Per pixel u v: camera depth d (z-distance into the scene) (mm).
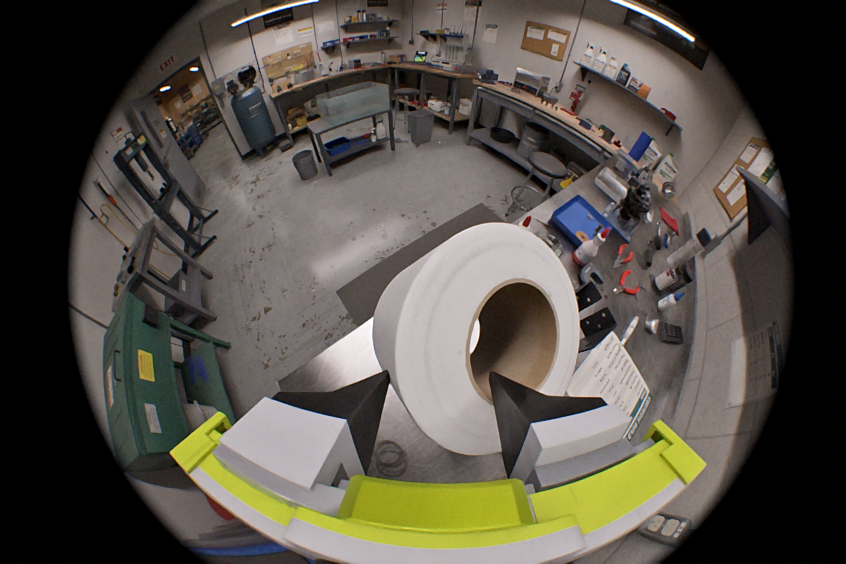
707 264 411
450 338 100
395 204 1806
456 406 96
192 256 1418
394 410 316
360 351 360
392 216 1735
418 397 90
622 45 564
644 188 435
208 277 1317
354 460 55
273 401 56
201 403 705
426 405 91
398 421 307
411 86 3069
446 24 1609
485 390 135
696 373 251
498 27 1275
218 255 1481
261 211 1757
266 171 2133
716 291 305
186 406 500
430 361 95
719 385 144
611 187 708
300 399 64
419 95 2683
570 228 535
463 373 100
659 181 1035
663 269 509
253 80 1350
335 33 1622
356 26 1674
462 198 1887
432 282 101
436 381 94
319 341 1222
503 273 118
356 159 2171
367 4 1356
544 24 921
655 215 683
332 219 1702
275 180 2014
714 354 213
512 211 1853
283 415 51
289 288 1378
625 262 489
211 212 1787
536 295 137
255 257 1489
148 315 407
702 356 259
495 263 116
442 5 1336
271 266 1455
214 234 1608
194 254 1430
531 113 1495
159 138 733
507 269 119
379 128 1998
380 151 2262
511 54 1497
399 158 2184
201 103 3652
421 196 1870
